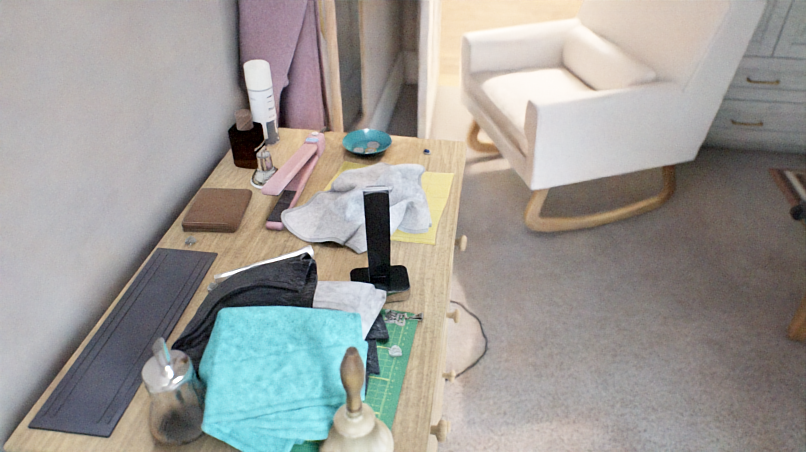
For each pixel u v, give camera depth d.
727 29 2.007
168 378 0.614
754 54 2.674
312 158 1.143
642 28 2.309
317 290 0.780
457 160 1.165
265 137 1.195
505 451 1.660
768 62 2.685
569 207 2.604
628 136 2.167
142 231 0.957
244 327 0.673
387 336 0.781
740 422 1.736
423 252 0.939
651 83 2.139
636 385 1.841
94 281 0.846
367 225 0.801
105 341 0.783
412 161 1.162
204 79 1.121
